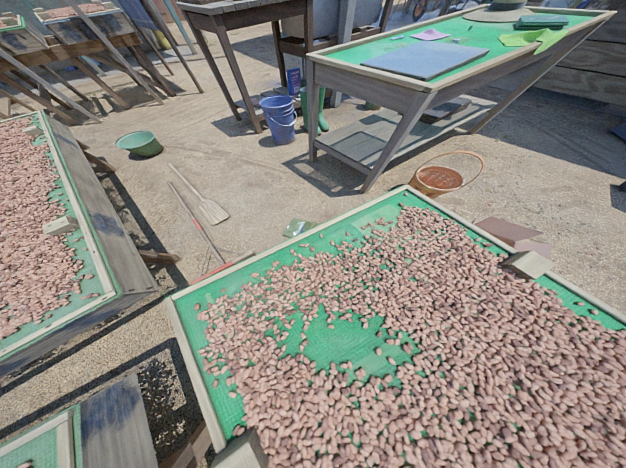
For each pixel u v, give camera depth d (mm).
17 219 629
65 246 564
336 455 297
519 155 1255
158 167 1421
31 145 904
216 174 1335
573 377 325
